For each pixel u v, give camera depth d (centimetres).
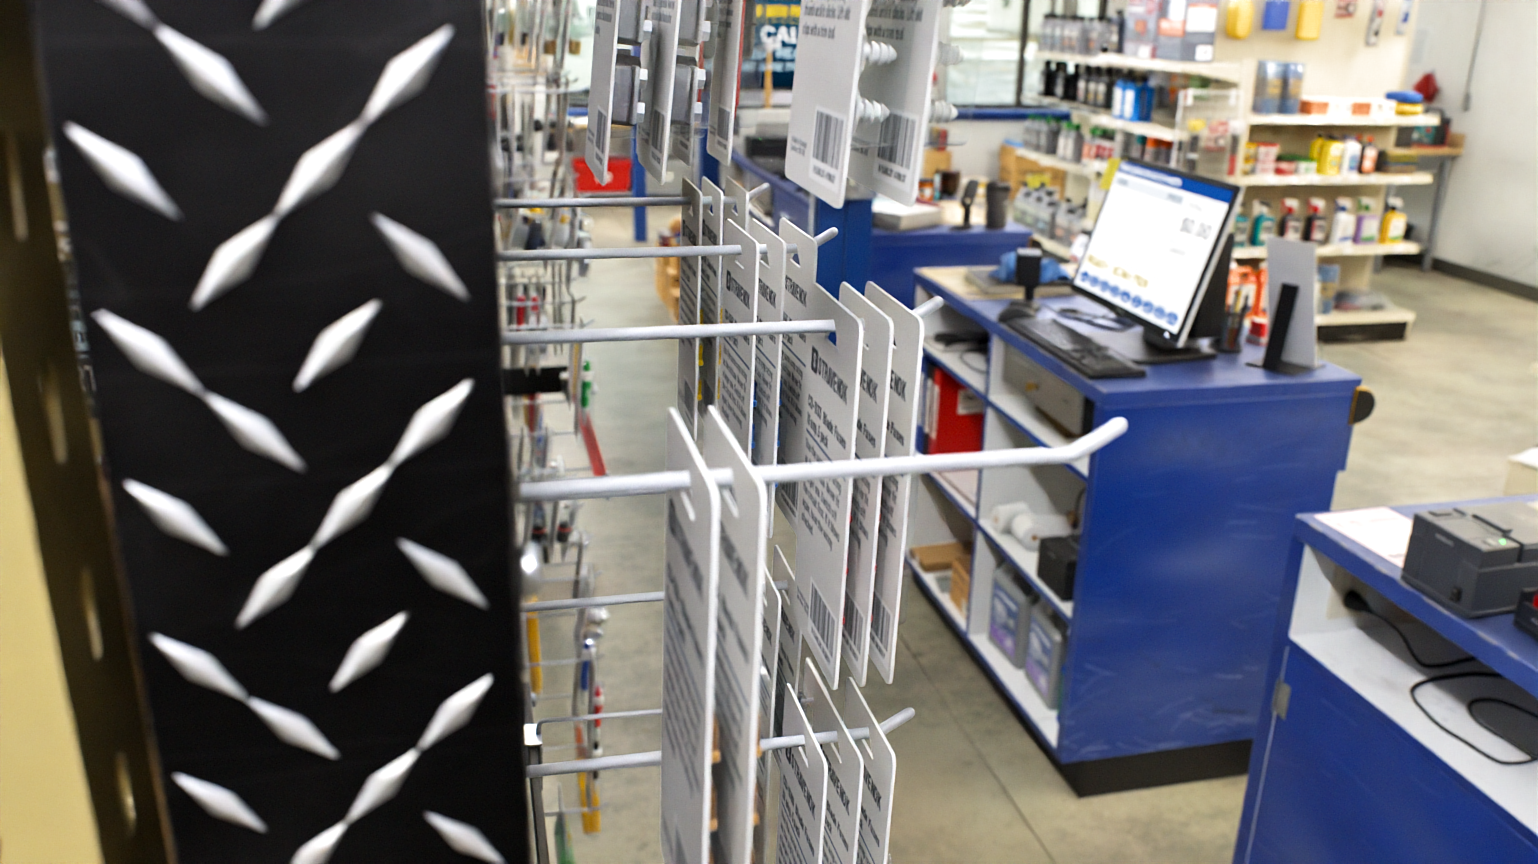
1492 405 593.8
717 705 35.1
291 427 19.8
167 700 20.8
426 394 20.1
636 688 338.9
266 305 19.1
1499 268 830.6
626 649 358.5
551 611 379.0
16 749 20.8
